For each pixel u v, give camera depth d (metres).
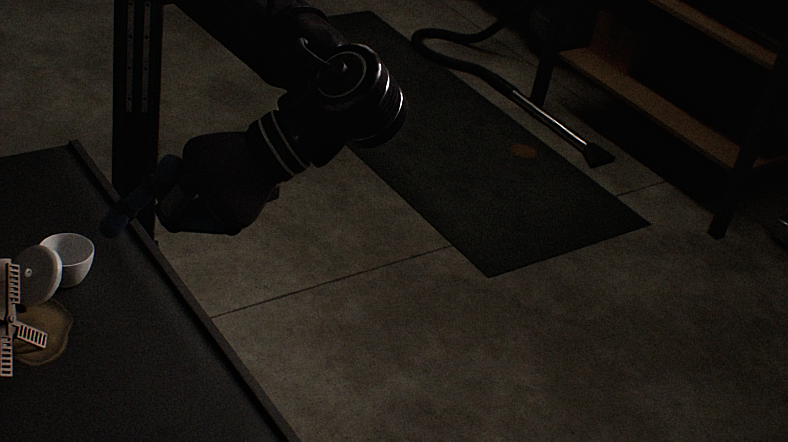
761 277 2.851
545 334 2.524
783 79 2.701
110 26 3.537
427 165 3.079
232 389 0.987
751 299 2.761
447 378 2.350
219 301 2.457
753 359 2.557
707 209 3.104
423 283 2.621
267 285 2.530
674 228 2.993
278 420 0.954
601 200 3.054
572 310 2.616
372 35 3.757
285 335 2.392
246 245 2.648
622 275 2.769
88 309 1.050
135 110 1.870
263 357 2.323
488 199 2.974
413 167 3.059
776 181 3.301
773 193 3.236
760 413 2.400
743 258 2.916
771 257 2.939
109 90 3.187
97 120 3.036
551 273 2.732
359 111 0.878
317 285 2.556
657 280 2.772
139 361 1.000
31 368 0.973
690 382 2.454
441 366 2.380
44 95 3.110
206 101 3.214
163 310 1.064
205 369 1.003
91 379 0.972
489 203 2.958
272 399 2.222
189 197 0.899
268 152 0.896
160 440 0.924
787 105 3.193
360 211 2.843
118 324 1.038
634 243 2.901
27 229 1.141
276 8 0.971
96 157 2.879
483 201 2.962
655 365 2.487
